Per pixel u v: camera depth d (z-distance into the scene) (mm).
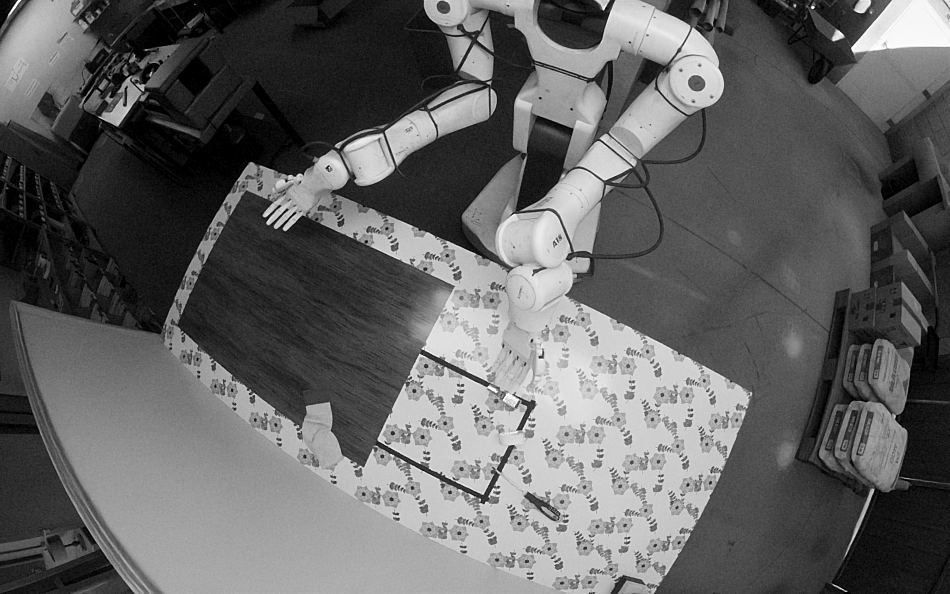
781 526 1436
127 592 181
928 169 1114
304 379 825
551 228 494
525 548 755
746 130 1869
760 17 2226
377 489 781
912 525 849
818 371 1589
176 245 1755
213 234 901
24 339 248
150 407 526
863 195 1818
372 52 1985
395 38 2009
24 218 691
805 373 1590
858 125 1982
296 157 1830
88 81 1359
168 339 844
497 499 777
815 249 1721
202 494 434
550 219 491
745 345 1623
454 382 824
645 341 837
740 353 1617
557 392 819
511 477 786
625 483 779
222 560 333
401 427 807
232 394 818
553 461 792
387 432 805
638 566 738
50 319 378
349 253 879
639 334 840
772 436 1536
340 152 563
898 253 1394
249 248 888
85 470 240
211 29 2271
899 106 1514
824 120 1947
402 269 870
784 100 1955
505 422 808
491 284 862
